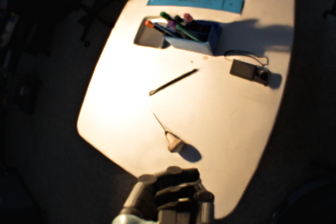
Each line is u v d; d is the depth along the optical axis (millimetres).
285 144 823
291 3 353
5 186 1705
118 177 1275
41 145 1889
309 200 513
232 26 432
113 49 612
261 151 363
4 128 3058
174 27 354
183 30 348
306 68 804
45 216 1778
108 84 594
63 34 2024
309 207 481
